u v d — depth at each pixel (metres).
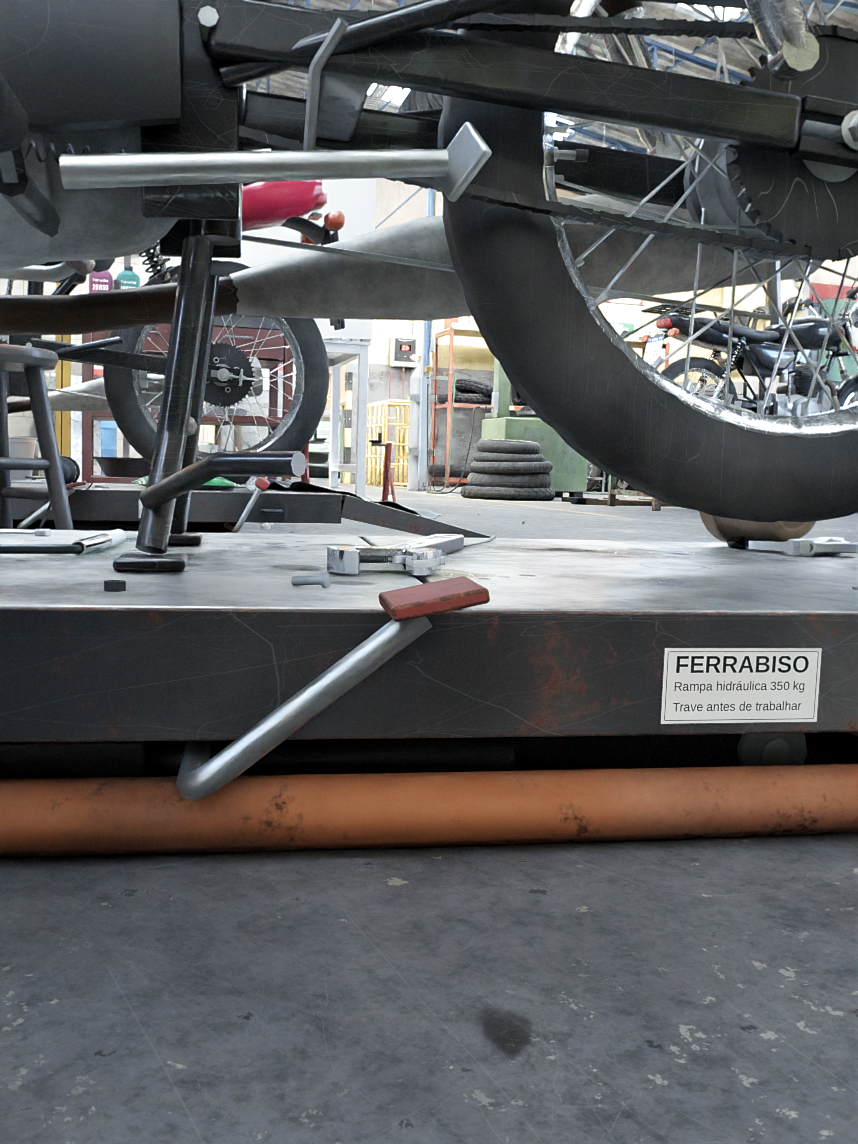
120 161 0.693
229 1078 0.395
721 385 6.543
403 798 0.622
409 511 2.811
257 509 2.649
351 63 0.747
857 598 0.711
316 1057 0.411
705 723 0.632
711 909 0.563
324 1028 0.432
